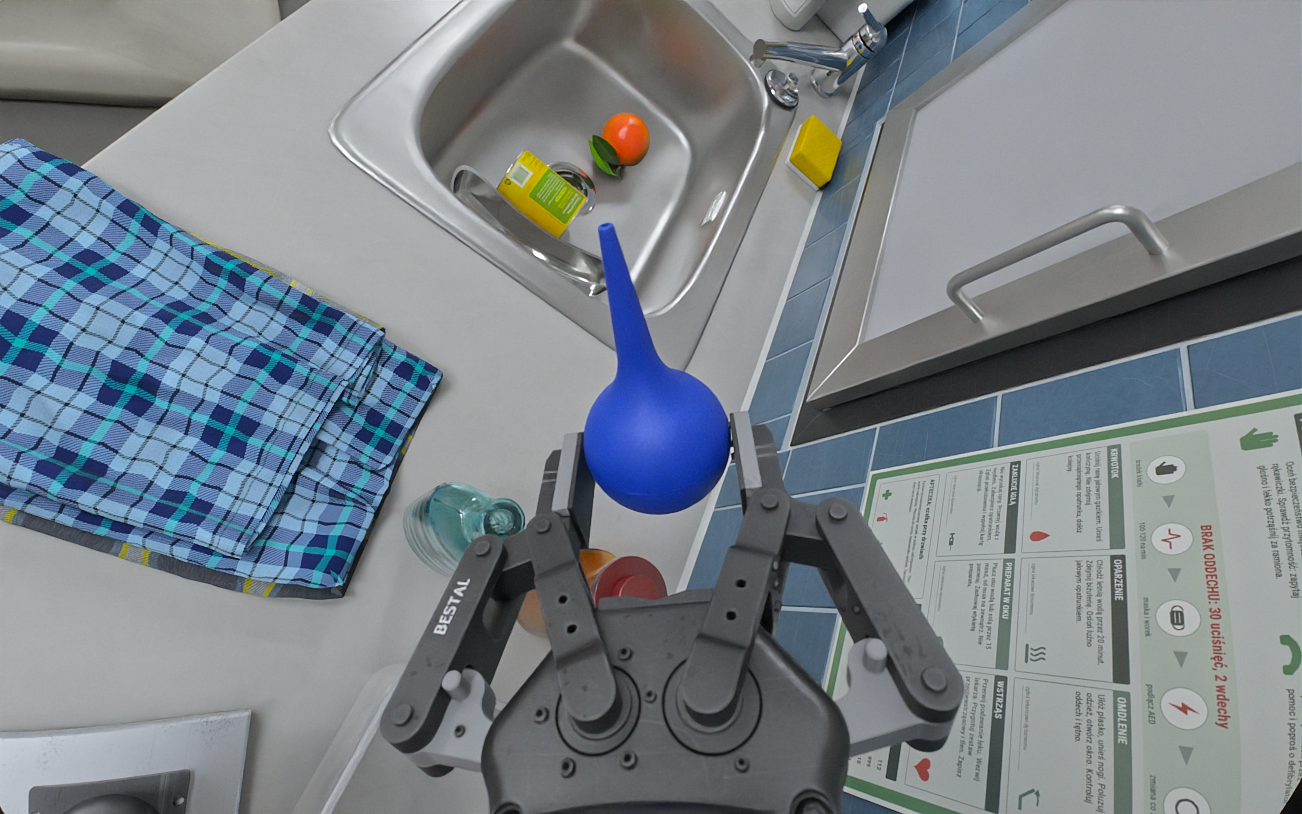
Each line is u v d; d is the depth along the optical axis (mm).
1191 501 265
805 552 169
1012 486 343
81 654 347
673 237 871
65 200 385
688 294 676
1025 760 261
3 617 333
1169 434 289
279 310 422
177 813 336
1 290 353
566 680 132
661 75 937
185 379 382
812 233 808
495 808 123
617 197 905
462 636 154
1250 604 228
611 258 161
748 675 134
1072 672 265
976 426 392
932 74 782
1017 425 366
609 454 187
